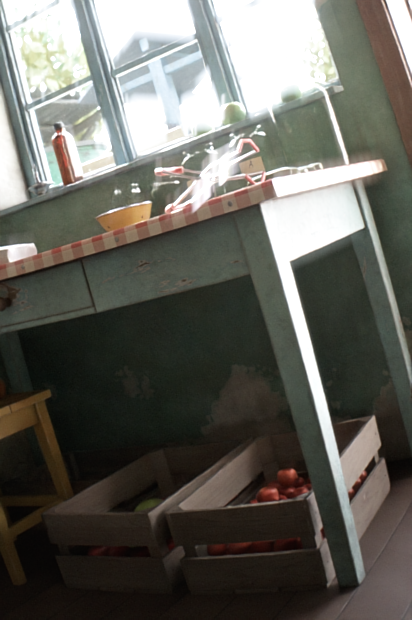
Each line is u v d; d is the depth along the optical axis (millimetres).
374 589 1093
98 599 1393
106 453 2171
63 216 2332
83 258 1475
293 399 1220
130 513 1402
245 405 1989
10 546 1591
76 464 2231
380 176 1798
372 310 1683
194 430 2076
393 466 1706
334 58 1867
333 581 1185
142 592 1381
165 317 2132
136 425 2185
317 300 1883
